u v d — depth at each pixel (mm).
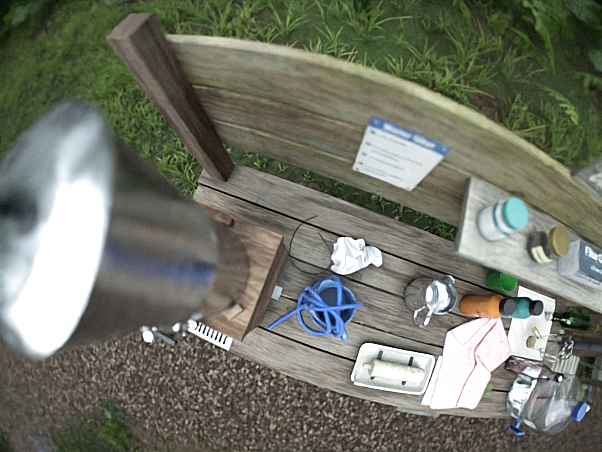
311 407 1356
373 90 356
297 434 1301
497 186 439
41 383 1239
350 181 687
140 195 179
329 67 343
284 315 765
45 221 113
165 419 1291
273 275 666
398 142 443
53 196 118
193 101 527
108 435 1193
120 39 285
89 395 1279
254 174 884
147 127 1828
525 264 396
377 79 335
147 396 1330
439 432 1274
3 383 1134
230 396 1366
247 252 580
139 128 1871
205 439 1266
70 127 137
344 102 407
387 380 705
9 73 2507
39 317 102
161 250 205
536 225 416
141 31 297
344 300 772
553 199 367
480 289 780
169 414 1305
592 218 334
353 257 782
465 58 2079
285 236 829
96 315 137
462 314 759
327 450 1266
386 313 766
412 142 426
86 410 1236
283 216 846
